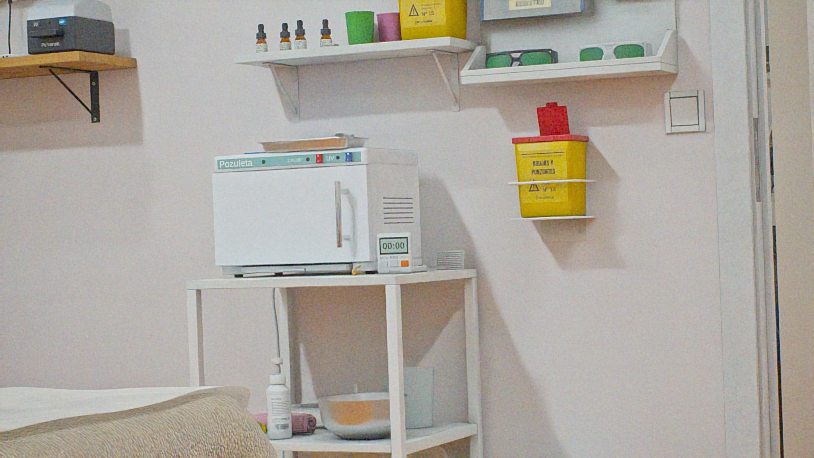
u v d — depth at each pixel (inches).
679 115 143.17
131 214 164.69
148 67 163.74
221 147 160.71
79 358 167.24
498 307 150.04
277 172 144.19
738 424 141.39
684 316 143.52
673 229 143.80
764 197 142.47
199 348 143.16
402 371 136.37
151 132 163.69
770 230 142.83
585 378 147.00
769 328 142.44
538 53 144.49
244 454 63.66
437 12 146.72
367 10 154.63
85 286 166.86
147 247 164.03
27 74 166.41
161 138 163.27
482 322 150.65
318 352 156.99
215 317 161.19
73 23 156.99
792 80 185.53
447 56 151.63
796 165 185.48
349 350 155.76
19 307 169.95
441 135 151.95
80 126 166.86
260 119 159.05
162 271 163.40
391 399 136.05
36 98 168.85
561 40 147.01
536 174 143.95
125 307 165.08
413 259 148.39
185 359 162.53
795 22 185.32
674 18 143.09
